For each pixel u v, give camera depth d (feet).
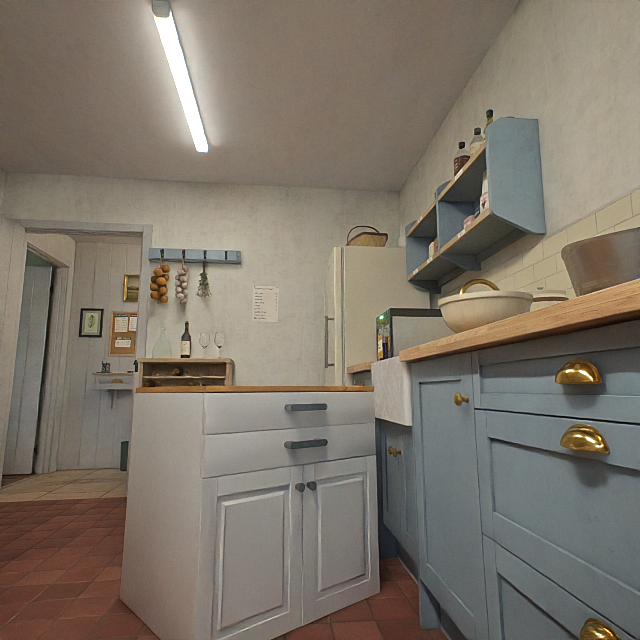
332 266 10.147
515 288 6.698
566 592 2.569
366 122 9.809
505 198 6.022
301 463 5.271
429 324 8.295
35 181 12.098
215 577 4.457
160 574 4.949
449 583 4.275
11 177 12.048
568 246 3.291
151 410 5.627
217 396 4.677
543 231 6.007
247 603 4.624
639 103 4.570
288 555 5.027
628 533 2.165
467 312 4.089
